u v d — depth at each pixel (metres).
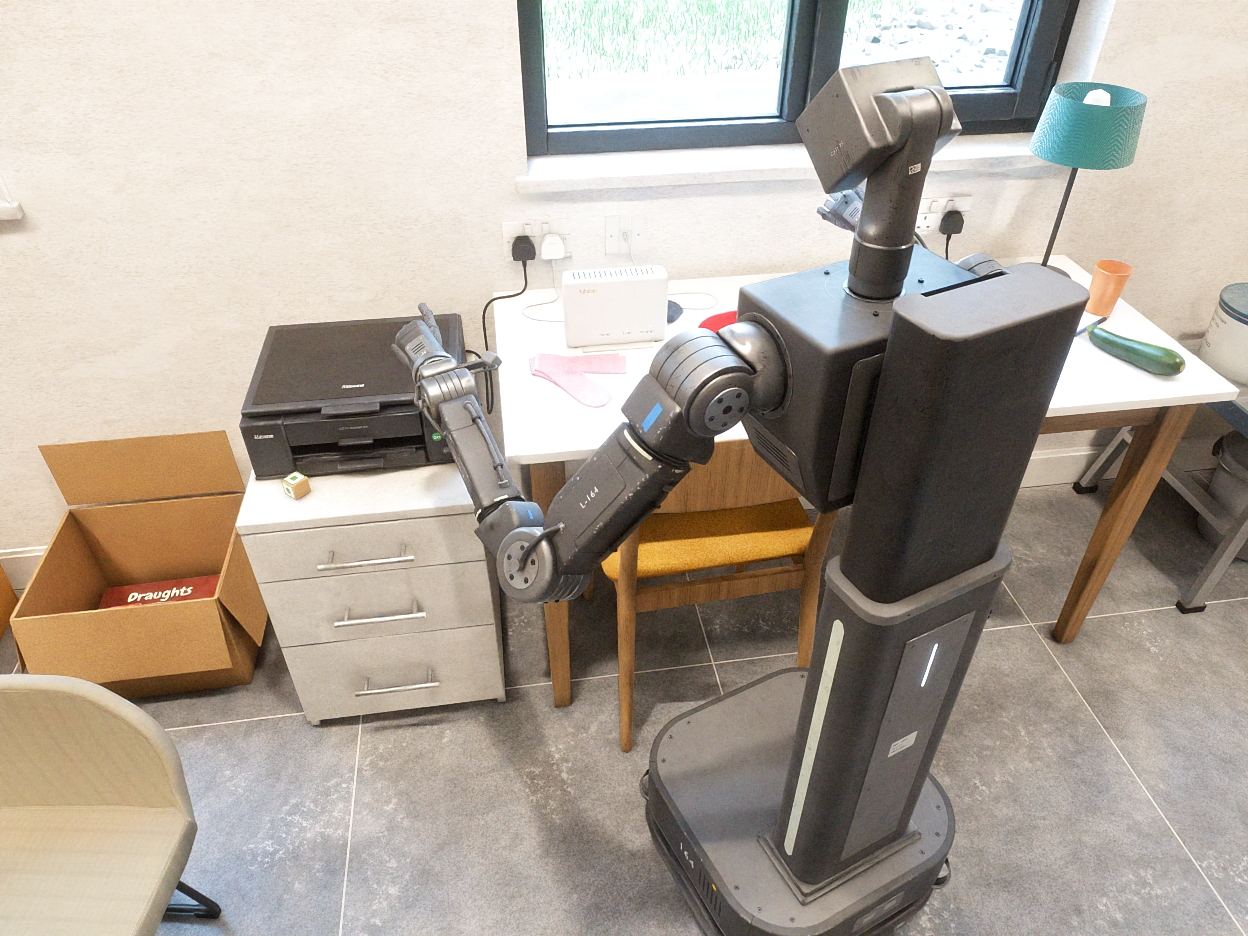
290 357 1.679
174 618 1.819
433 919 1.583
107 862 1.209
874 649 1.022
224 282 1.834
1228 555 2.089
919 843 1.440
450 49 1.629
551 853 1.682
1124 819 1.743
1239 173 2.049
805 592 1.730
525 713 1.934
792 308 0.952
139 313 1.847
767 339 0.951
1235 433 2.332
